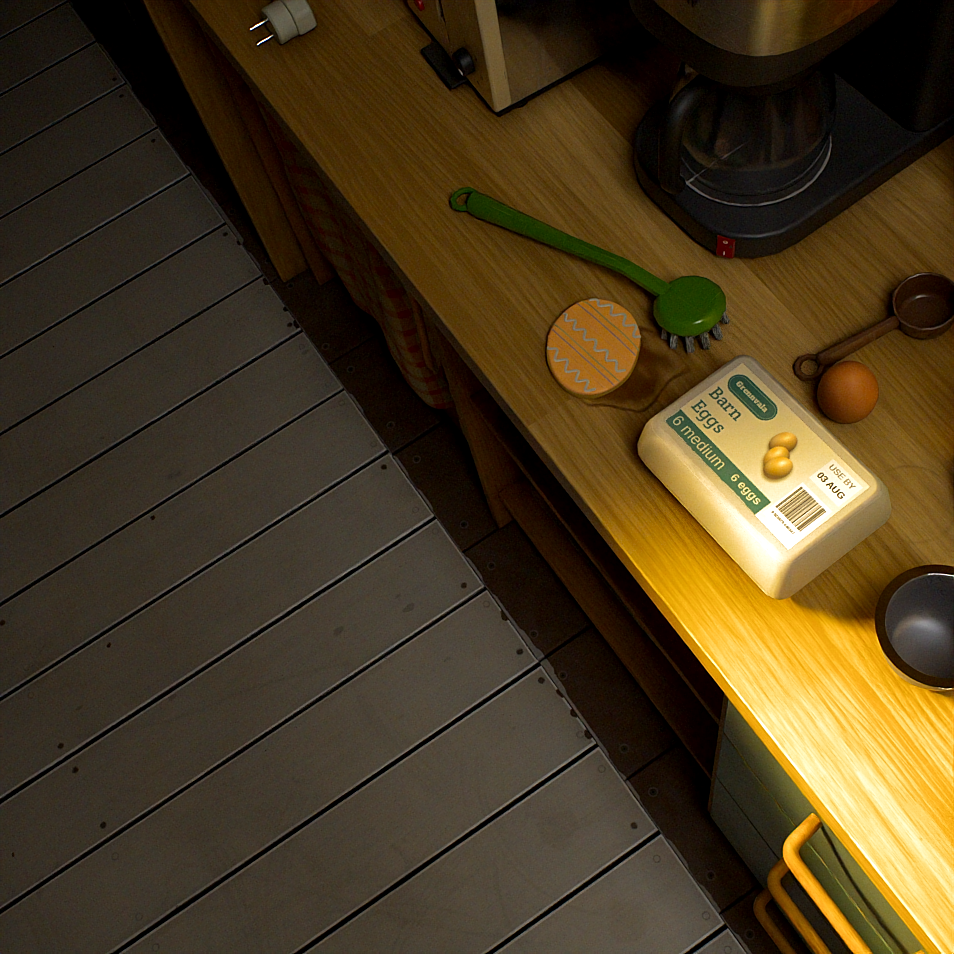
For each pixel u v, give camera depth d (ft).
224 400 6.353
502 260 3.417
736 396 2.860
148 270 6.805
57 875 5.398
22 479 6.309
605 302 3.279
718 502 2.767
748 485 2.759
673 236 3.374
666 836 5.121
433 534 5.863
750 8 2.486
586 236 3.414
